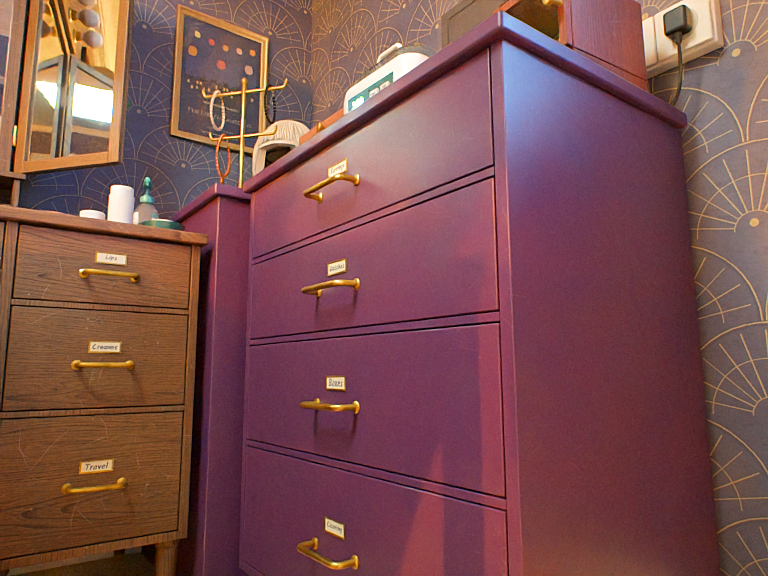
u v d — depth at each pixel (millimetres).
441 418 659
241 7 1846
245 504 1072
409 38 1524
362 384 795
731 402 811
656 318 765
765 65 814
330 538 826
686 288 828
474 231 643
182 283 1151
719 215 847
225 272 1191
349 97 981
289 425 958
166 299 1128
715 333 837
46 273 1008
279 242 1053
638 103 795
